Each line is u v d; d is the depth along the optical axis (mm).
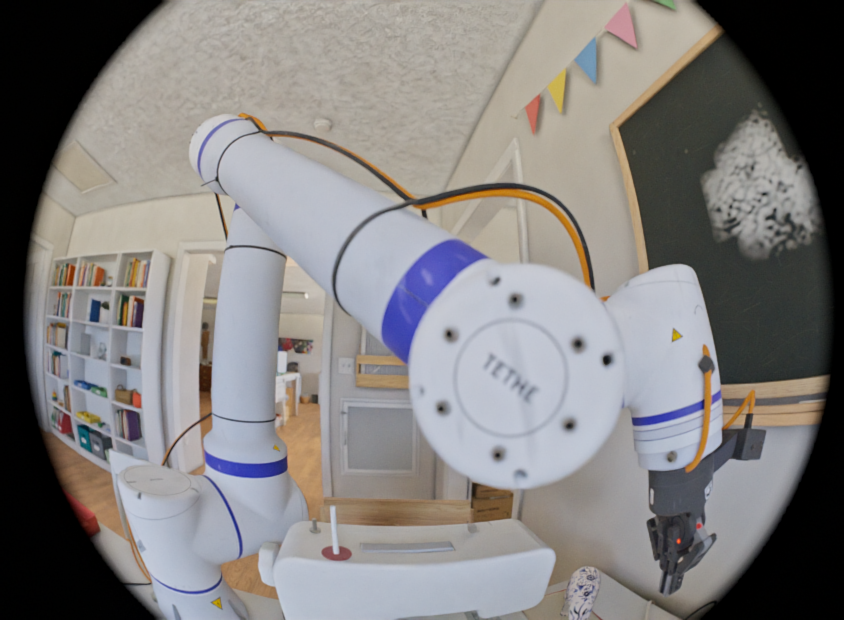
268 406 499
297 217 243
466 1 913
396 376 2442
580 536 688
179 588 235
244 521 395
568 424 121
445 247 202
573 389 126
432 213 2757
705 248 415
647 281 246
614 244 707
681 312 226
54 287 1624
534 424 130
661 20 352
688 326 221
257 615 348
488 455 136
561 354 129
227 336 468
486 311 145
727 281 368
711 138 351
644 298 247
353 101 1598
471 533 372
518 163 1229
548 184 1023
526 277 141
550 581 751
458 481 2094
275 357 529
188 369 2731
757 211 284
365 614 266
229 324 471
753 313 310
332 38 1110
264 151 301
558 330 132
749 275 318
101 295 2044
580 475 759
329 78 1390
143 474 320
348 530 360
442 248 201
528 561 307
